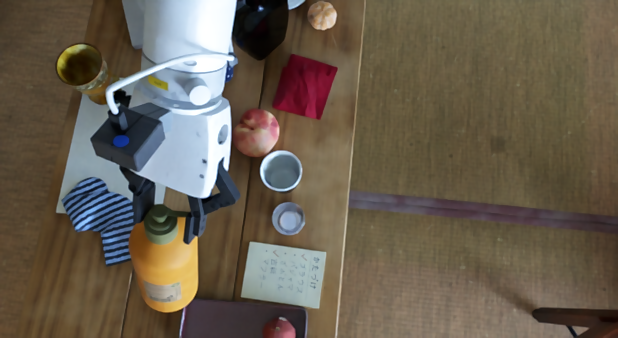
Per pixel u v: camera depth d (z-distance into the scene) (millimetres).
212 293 982
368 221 1710
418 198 1723
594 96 1796
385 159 1762
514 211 1704
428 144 1771
